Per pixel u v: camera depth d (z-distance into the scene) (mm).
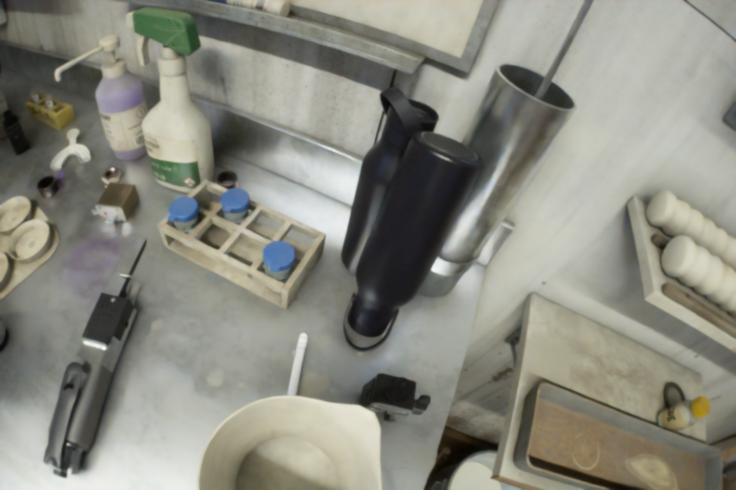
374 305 381
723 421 590
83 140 546
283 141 522
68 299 376
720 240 307
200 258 451
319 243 453
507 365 747
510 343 666
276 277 415
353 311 412
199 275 441
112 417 314
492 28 323
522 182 326
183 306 411
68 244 420
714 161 300
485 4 296
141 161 540
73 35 520
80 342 351
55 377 318
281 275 413
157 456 304
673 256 287
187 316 404
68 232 431
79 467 270
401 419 360
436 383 417
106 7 453
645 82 289
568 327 531
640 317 504
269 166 571
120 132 488
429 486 1055
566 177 407
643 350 532
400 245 328
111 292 398
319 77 439
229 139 560
